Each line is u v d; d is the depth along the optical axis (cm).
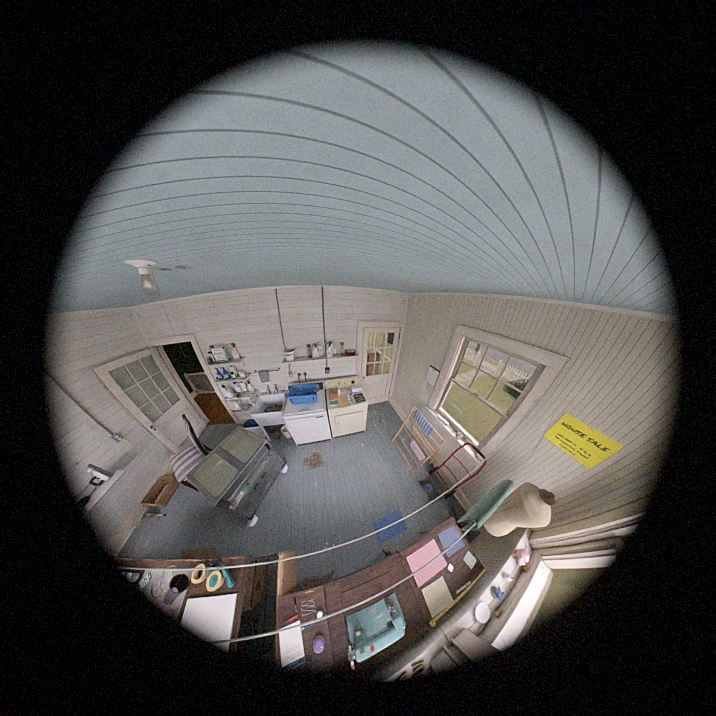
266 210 21.5
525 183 8.8
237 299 144.0
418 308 205.1
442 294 153.5
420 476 168.4
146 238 14.5
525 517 41.1
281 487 141.7
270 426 214.4
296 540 90.5
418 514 121.0
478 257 39.3
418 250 46.2
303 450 202.1
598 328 33.2
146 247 17.1
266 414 175.4
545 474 54.5
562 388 52.9
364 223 31.1
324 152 10.6
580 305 39.4
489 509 29.2
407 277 100.3
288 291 165.3
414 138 8.1
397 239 39.4
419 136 7.8
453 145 7.9
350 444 223.0
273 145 8.3
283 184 15.4
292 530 98.8
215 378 174.3
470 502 113.6
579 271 20.0
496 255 33.4
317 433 203.0
